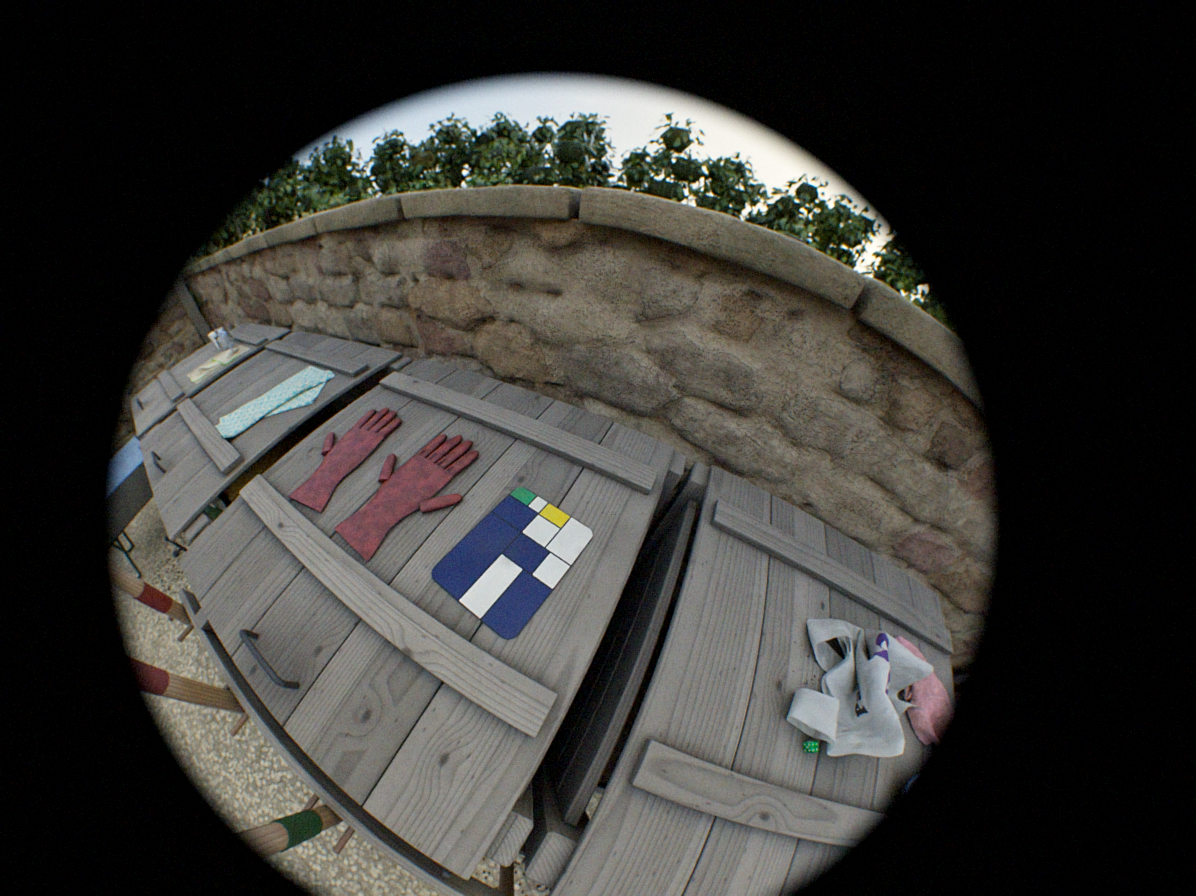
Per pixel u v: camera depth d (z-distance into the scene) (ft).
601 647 2.782
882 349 1.064
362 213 1.686
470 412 2.004
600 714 1.505
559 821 0.980
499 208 1.413
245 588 1.197
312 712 0.948
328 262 2.340
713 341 1.640
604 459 1.823
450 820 0.804
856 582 1.433
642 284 1.602
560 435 1.921
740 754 0.979
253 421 1.925
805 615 1.362
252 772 2.394
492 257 1.832
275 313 3.617
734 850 0.740
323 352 2.578
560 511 1.633
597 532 1.583
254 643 1.055
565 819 0.991
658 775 0.902
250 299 3.636
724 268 1.306
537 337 2.253
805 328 1.282
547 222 1.453
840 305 1.001
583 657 1.214
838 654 1.228
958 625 1.711
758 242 1.009
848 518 1.898
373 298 2.620
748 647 1.260
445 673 1.078
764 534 1.591
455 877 0.790
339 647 1.134
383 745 0.931
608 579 1.432
